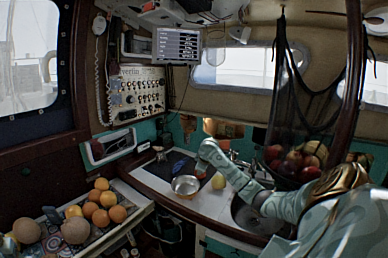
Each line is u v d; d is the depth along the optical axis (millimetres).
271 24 610
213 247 511
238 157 898
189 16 652
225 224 462
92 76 606
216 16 593
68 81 531
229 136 1215
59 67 483
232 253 464
